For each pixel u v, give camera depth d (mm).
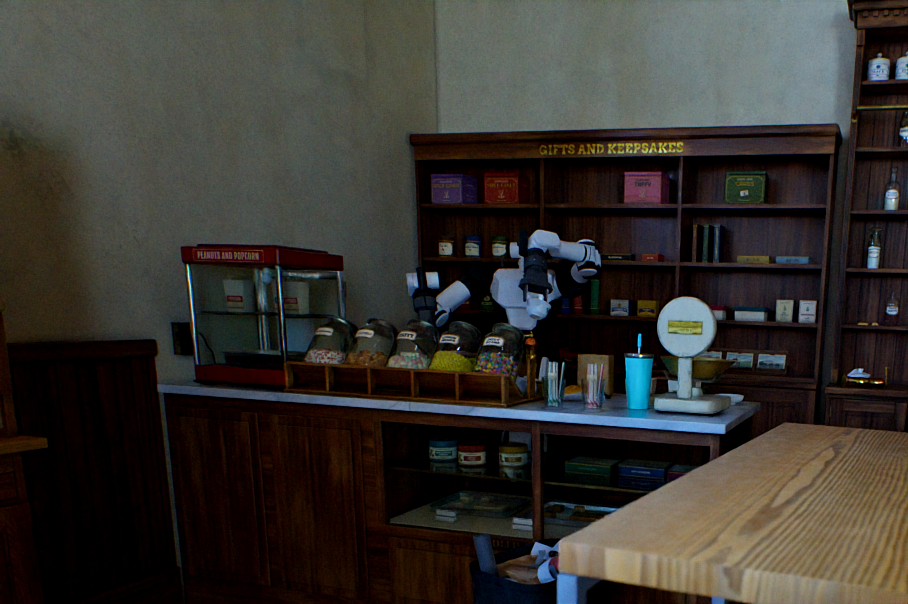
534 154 3998
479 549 2190
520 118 4266
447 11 4253
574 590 802
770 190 3974
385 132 3957
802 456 1330
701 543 805
